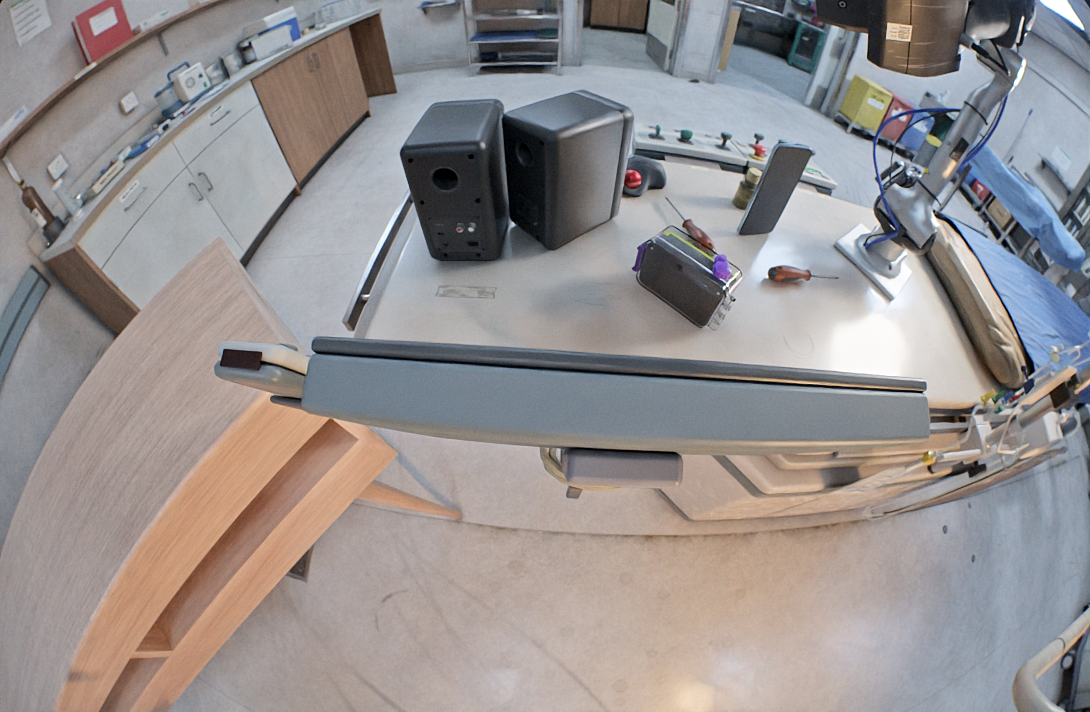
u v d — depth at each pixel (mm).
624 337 420
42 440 642
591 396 129
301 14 1808
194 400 255
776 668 769
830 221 561
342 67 1962
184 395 258
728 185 594
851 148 2580
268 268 1629
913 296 472
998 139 1813
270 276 1597
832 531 979
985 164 957
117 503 195
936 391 375
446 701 766
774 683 743
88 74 445
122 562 168
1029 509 811
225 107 1146
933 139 2381
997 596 653
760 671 773
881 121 2525
